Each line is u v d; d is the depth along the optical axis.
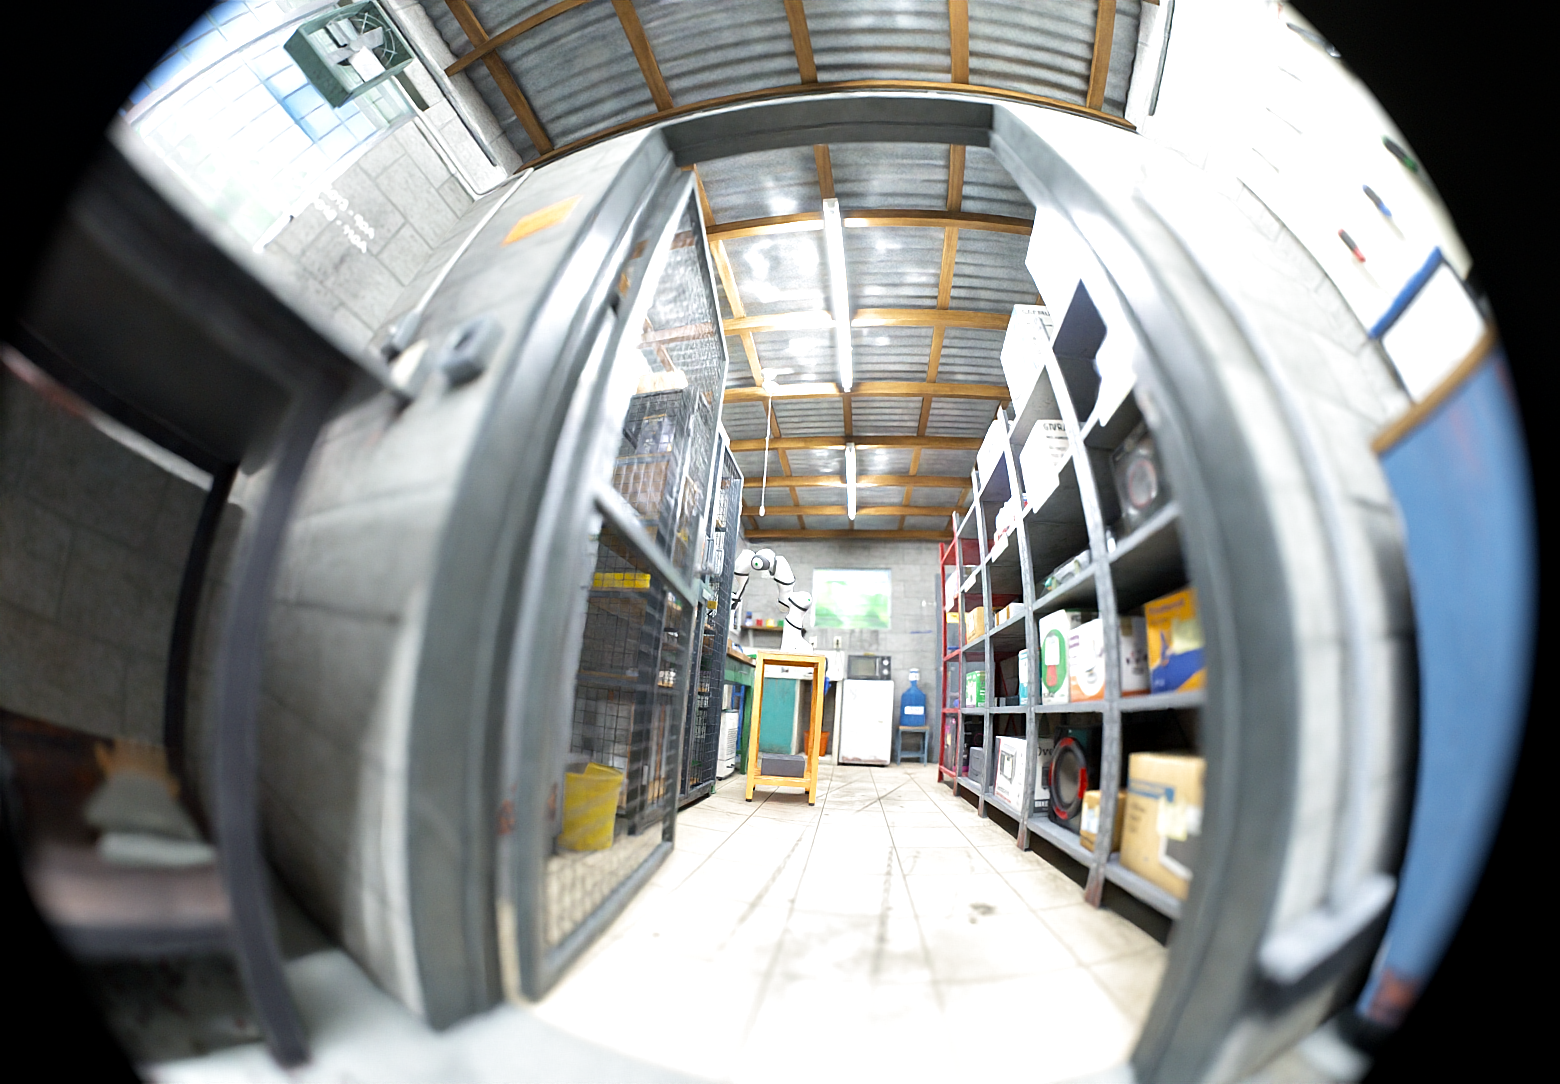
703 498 1.662
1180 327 0.350
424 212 0.860
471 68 0.671
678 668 1.492
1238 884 0.206
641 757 1.540
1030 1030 0.371
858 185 1.354
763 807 2.155
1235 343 0.321
